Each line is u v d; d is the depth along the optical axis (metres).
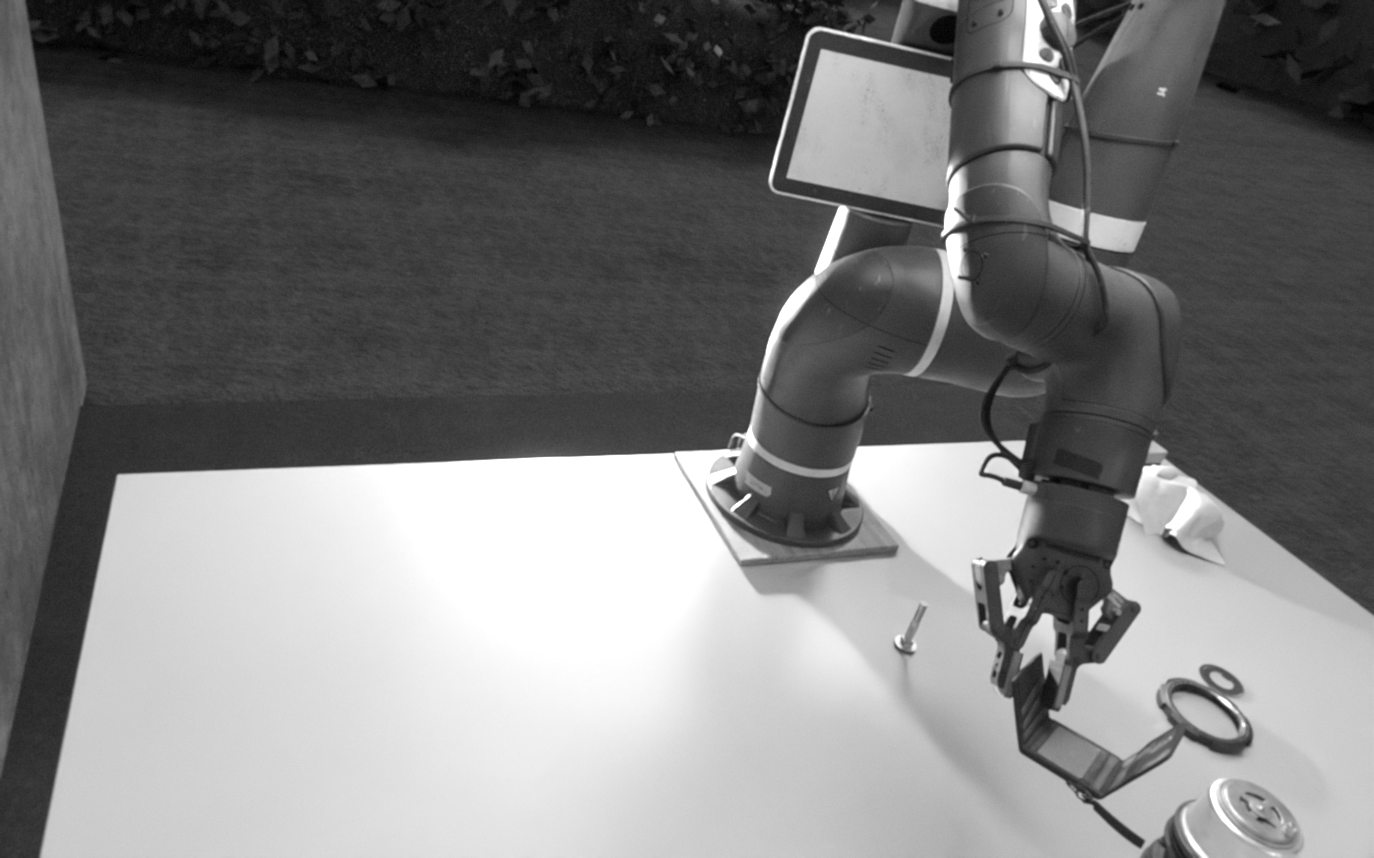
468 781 0.752
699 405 3.193
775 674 0.929
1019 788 0.868
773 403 1.058
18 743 1.622
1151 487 1.321
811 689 0.922
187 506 0.960
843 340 0.934
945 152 0.925
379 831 0.699
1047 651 1.051
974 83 0.703
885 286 0.897
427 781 0.744
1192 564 1.280
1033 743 0.700
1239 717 1.004
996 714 0.946
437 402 2.859
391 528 0.997
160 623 0.823
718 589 1.023
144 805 0.678
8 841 1.477
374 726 0.778
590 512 1.095
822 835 0.778
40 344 2.038
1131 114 0.837
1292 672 1.114
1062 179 0.886
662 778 0.794
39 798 1.546
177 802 0.685
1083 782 0.664
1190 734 0.971
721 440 3.021
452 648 0.870
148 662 0.785
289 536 0.953
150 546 0.900
